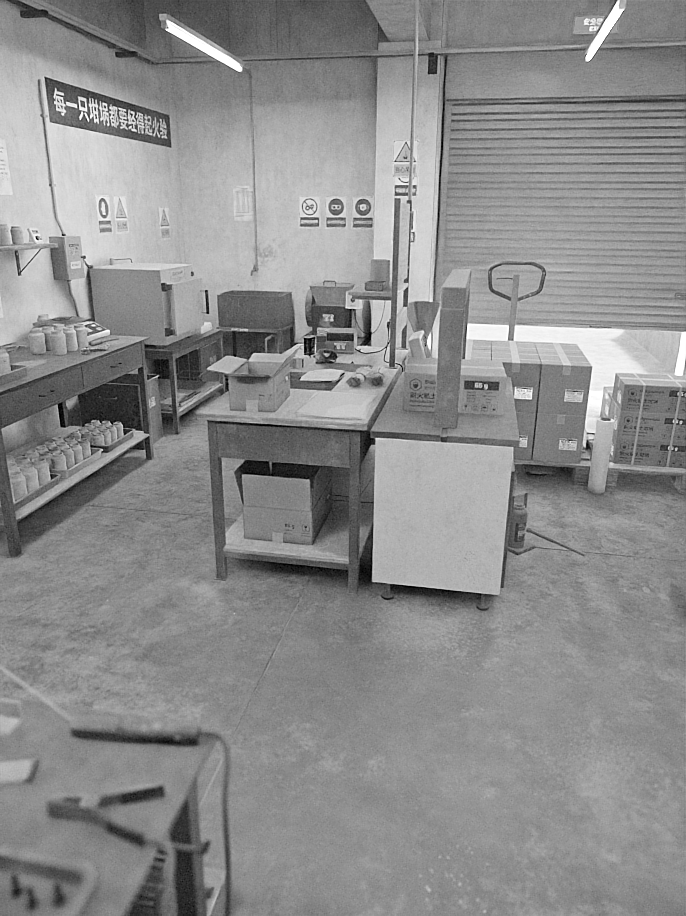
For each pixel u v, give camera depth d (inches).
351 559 114.37
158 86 223.83
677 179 213.47
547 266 227.90
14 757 43.50
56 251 174.16
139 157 215.11
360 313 227.03
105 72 193.07
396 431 103.80
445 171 223.87
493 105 217.29
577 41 201.42
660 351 303.07
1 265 157.20
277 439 109.92
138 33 209.09
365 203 235.10
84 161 186.24
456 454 102.84
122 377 192.58
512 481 103.40
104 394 182.28
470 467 103.07
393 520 108.39
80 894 33.78
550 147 217.84
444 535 107.51
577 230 223.16
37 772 42.36
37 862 35.45
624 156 214.17
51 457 146.98
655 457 161.29
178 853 46.25
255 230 244.07
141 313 190.06
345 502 137.49
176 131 238.84
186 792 41.01
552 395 159.25
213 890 58.82
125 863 36.51
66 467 148.50
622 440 161.51
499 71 207.77
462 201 227.19
